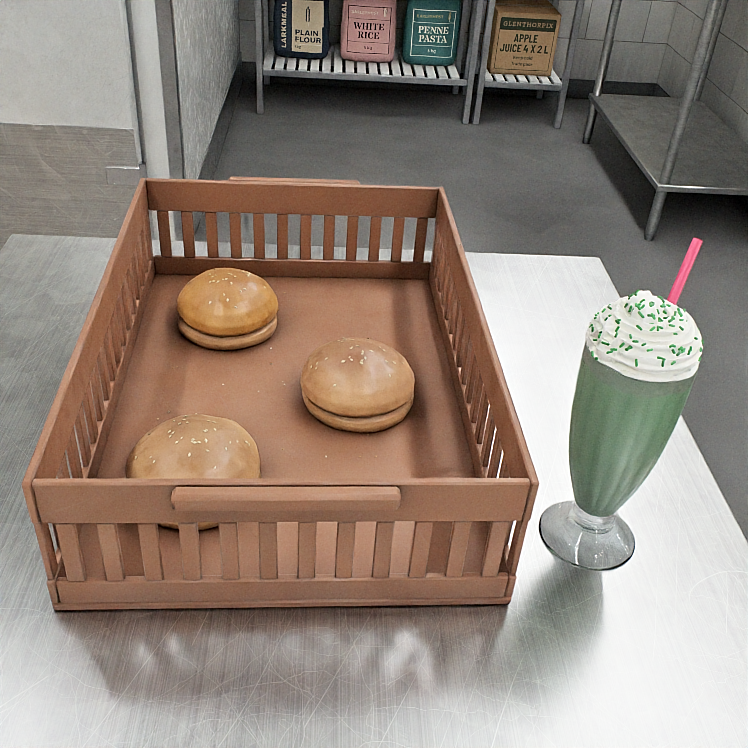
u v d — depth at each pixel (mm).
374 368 728
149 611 581
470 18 4234
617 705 544
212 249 924
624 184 3582
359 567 614
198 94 2983
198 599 578
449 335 833
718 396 2372
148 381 778
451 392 793
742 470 2120
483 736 521
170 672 544
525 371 842
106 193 2652
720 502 705
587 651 576
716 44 3795
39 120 2511
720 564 649
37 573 602
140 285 873
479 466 685
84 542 617
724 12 3626
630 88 4481
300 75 3915
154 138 2631
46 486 508
